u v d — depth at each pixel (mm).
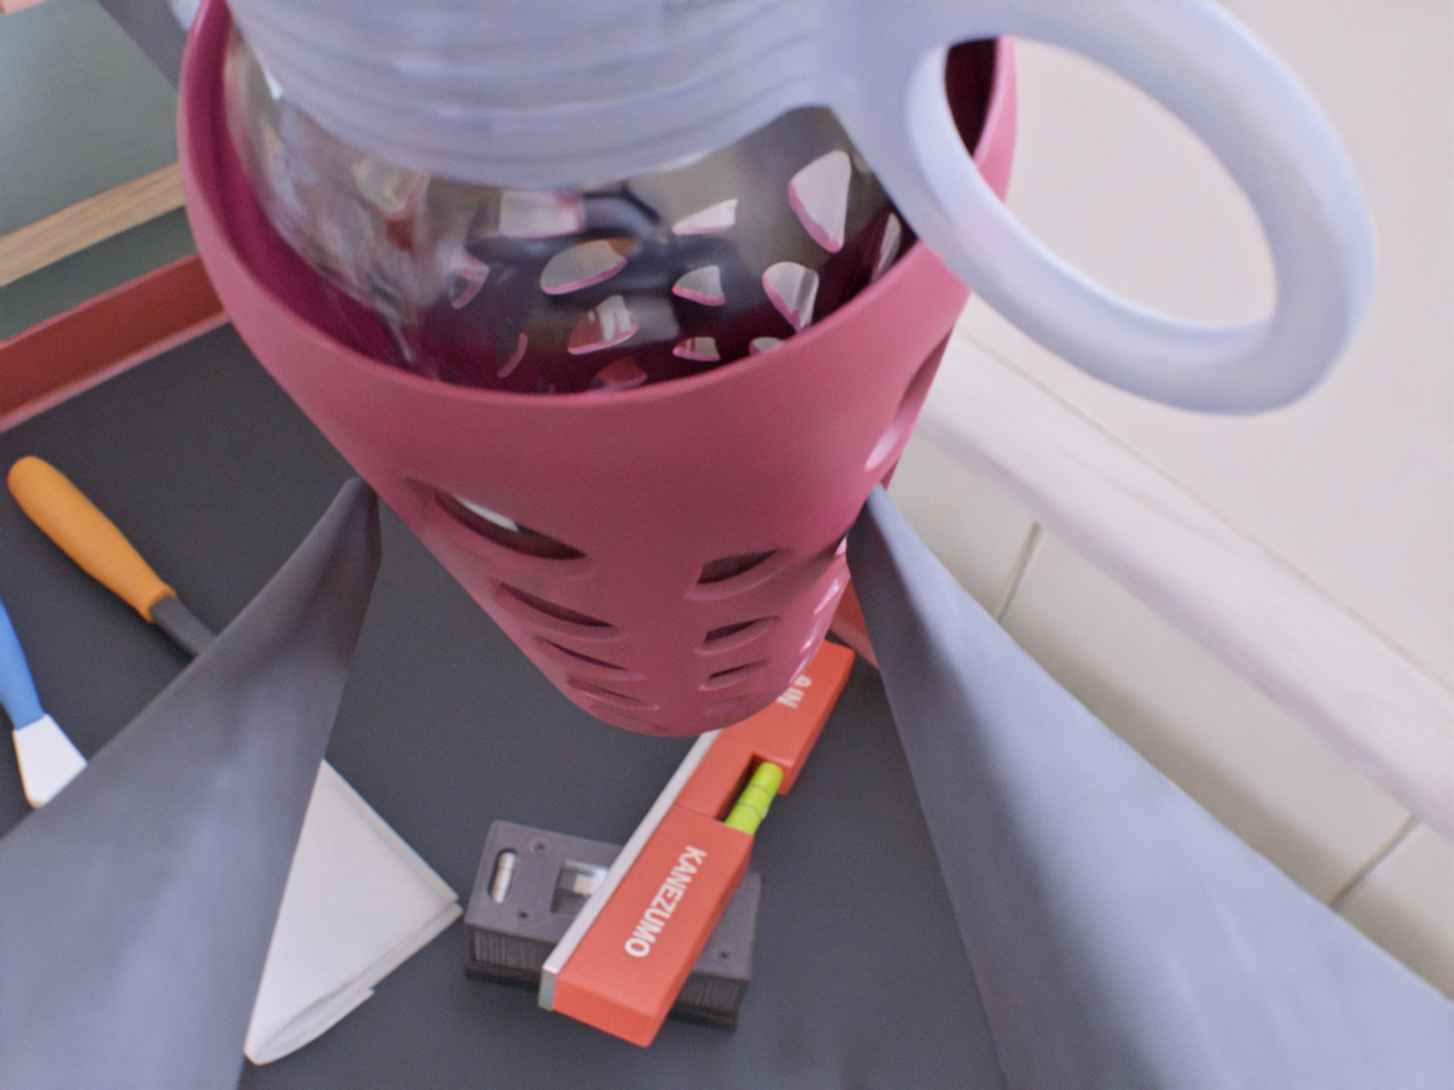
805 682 522
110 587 519
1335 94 375
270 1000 403
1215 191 423
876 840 509
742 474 95
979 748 99
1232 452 469
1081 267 479
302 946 429
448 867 472
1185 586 489
